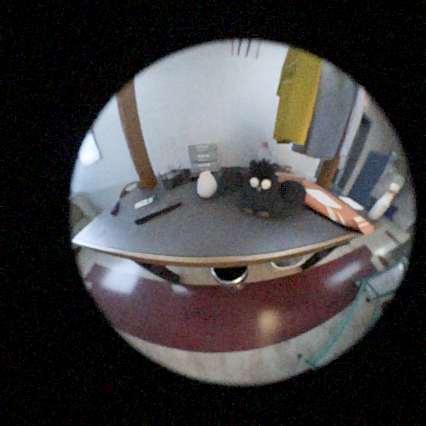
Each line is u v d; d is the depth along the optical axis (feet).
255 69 1.334
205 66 1.149
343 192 4.754
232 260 0.655
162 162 2.809
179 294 2.253
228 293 2.510
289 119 1.112
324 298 2.152
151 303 1.784
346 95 0.582
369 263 2.754
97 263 1.912
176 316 1.720
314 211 1.228
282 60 1.081
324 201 1.495
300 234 0.876
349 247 3.746
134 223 0.835
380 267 2.384
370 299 1.440
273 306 2.199
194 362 0.869
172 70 1.007
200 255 0.665
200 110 2.021
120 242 0.601
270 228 0.935
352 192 4.441
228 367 0.885
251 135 2.727
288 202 1.010
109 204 3.223
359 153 3.022
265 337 1.513
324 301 2.073
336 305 1.859
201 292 2.437
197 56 0.887
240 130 2.593
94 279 1.392
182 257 0.628
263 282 2.831
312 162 3.457
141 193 1.494
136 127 1.000
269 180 0.904
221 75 1.407
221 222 0.972
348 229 0.929
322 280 2.678
